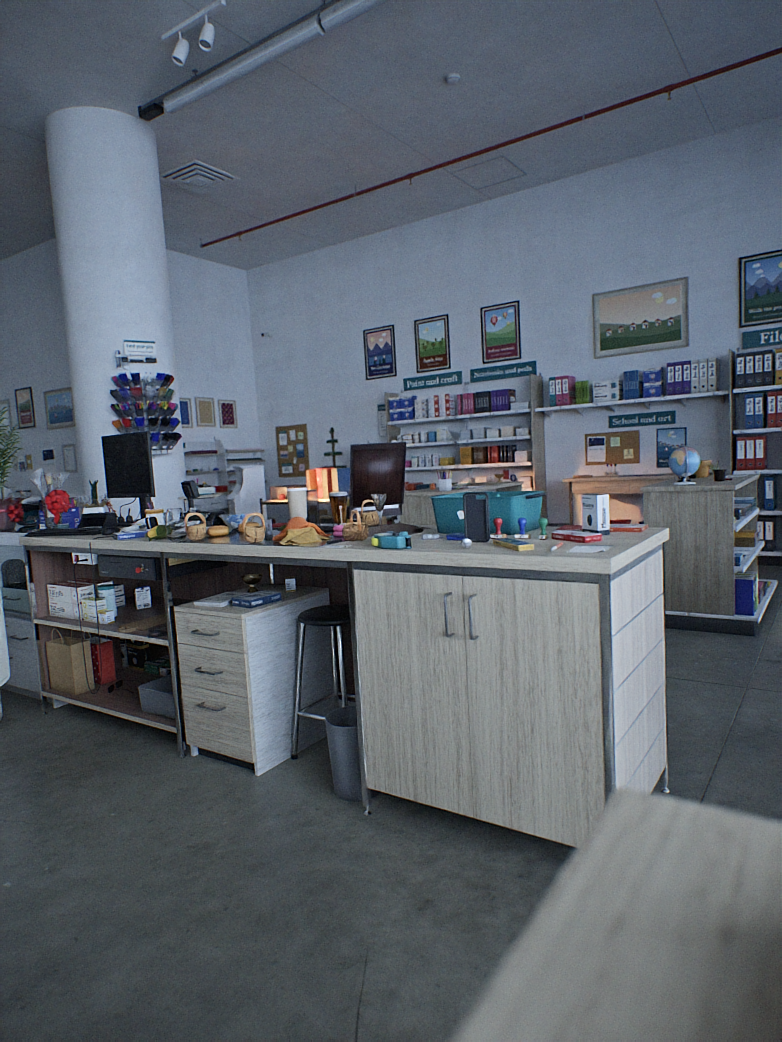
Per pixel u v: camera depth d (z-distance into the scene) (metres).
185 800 2.561
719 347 6.808
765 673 3.559
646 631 2.149
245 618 2.660
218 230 8.483
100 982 1.673
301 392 9.959
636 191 7.076
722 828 0.610
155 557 2.906
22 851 2.279
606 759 1.856
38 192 7.048
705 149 6.679
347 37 4.760
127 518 3.877
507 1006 0.429
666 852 0.579
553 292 7.688
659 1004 0.424
